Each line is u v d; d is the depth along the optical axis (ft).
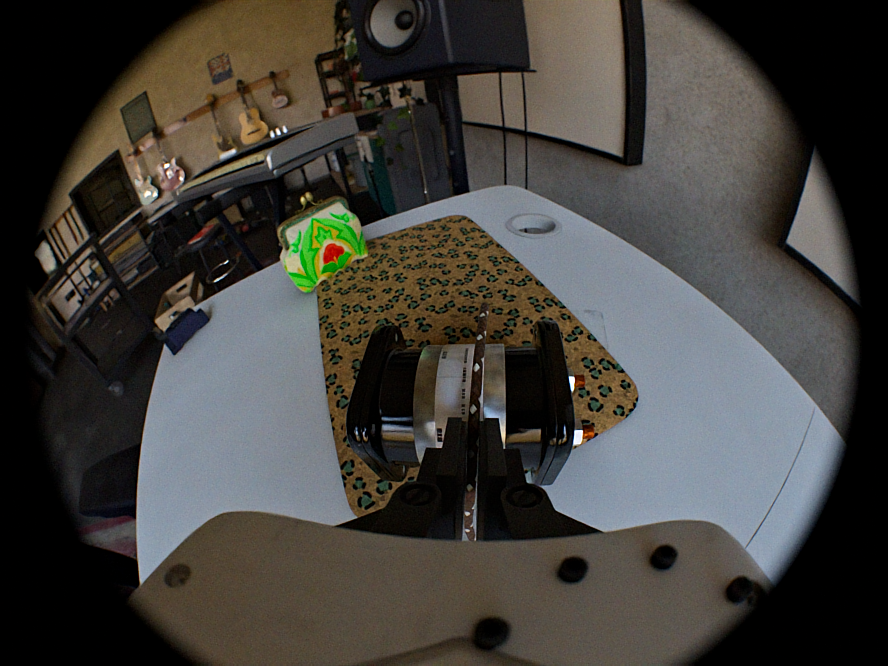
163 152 7.589
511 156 3.998
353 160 7.609
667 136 1.783
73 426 4.071
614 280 0.908
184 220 9.463
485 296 0.908
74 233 6.602
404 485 0.248
